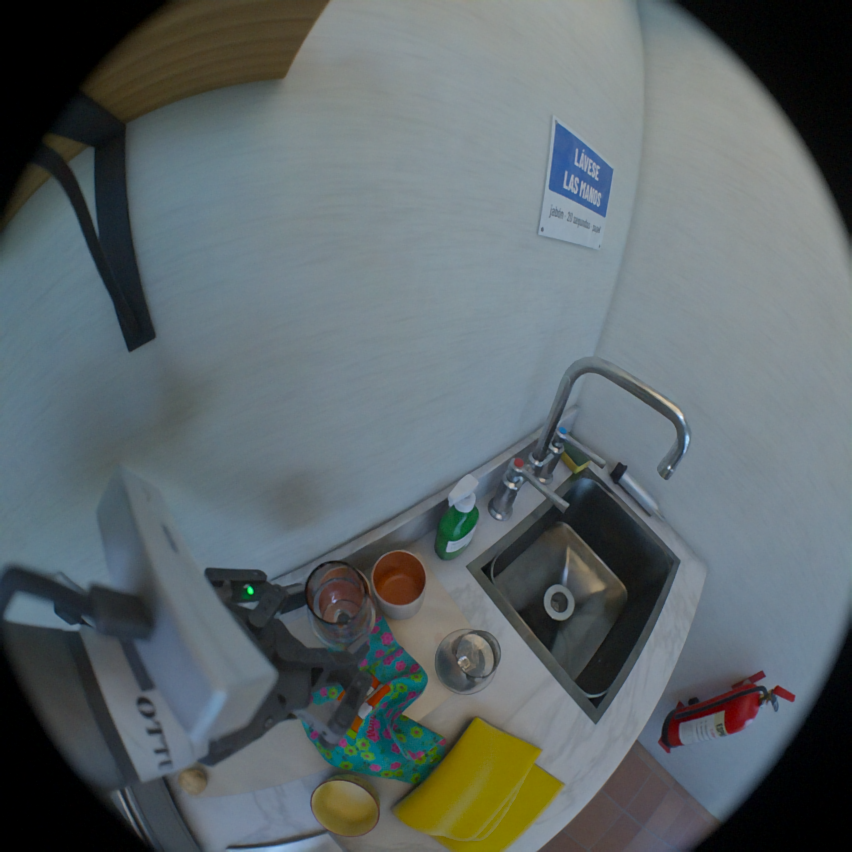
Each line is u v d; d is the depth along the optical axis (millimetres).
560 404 422
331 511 339
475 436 448
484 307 302
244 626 103
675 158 231
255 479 244
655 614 359
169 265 112
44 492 79
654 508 507
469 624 385
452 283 258
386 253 204
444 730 270
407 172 170
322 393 243
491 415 443
